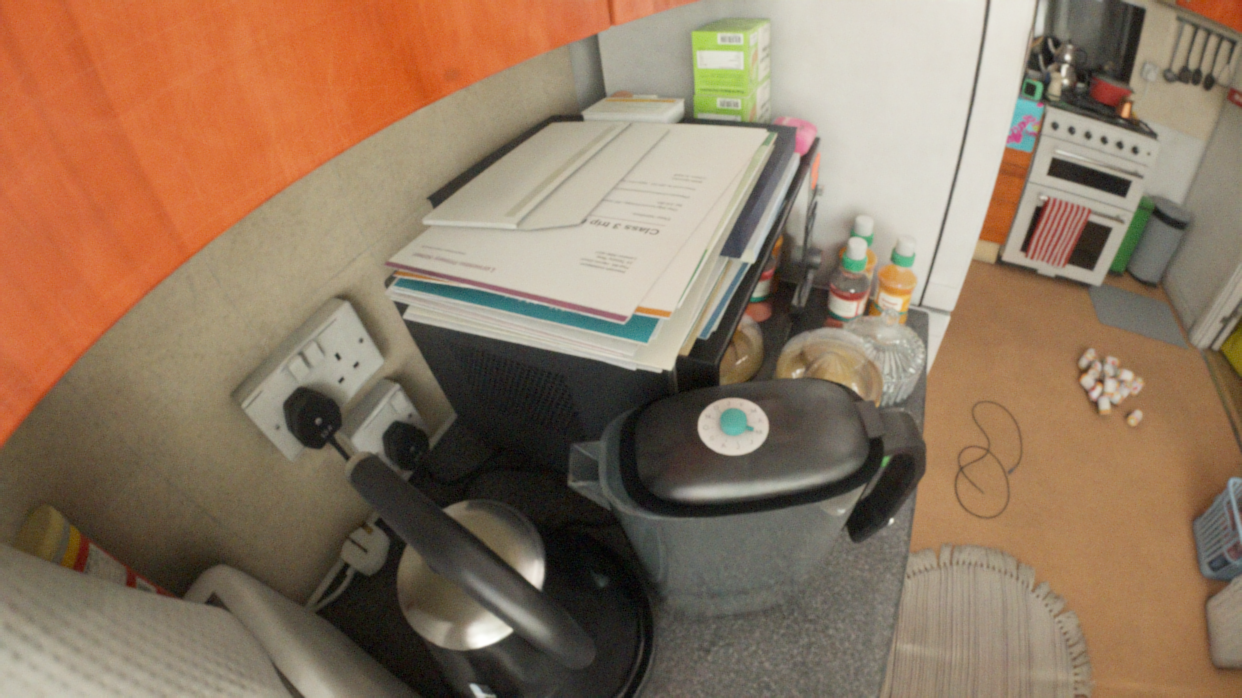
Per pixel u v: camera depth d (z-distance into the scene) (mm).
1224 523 932
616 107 522
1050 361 1757
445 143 516
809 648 399
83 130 58
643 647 404
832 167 647
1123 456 1376
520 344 400
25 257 52
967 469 1466
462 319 319
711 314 340
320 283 413
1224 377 1522
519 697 293
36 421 175
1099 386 1541
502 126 594
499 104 576
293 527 420
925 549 1295
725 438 276
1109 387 1488
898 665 1065
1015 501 1350
